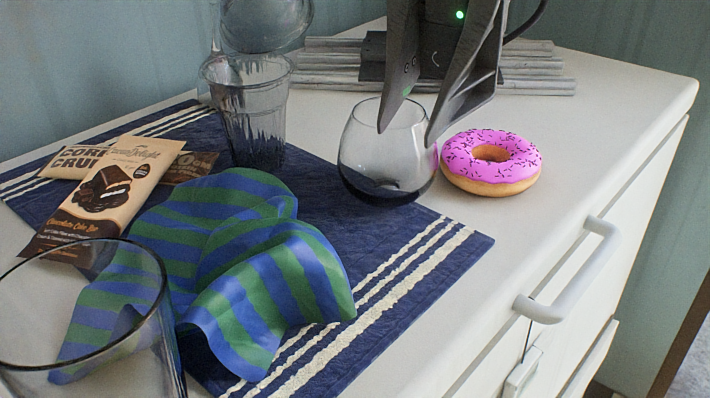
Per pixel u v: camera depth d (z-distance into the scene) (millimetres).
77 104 746
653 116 705
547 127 685
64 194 572
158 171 551
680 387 1359
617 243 534
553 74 816
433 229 517
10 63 665
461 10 399
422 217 532
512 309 477
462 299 448
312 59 834
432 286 456
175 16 805
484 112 720
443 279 462
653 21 874
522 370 569
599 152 634
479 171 546
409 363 398
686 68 872
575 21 955
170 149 571
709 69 852
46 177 599
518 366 573
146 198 539
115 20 741
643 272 1082
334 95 768
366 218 532
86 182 535
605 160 620
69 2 689
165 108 733
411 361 399
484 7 369
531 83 751
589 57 871
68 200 517
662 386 1169
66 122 744
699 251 989
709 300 1015
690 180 945
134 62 784
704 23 829
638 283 1100
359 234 512
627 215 754
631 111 717
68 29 700
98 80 755
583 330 856
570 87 753
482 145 599
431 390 394
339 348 405
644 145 660
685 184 953
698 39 844
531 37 1020
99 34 732
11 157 707
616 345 1204
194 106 737
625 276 997
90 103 759
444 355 405
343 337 413
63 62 711
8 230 530
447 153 576
